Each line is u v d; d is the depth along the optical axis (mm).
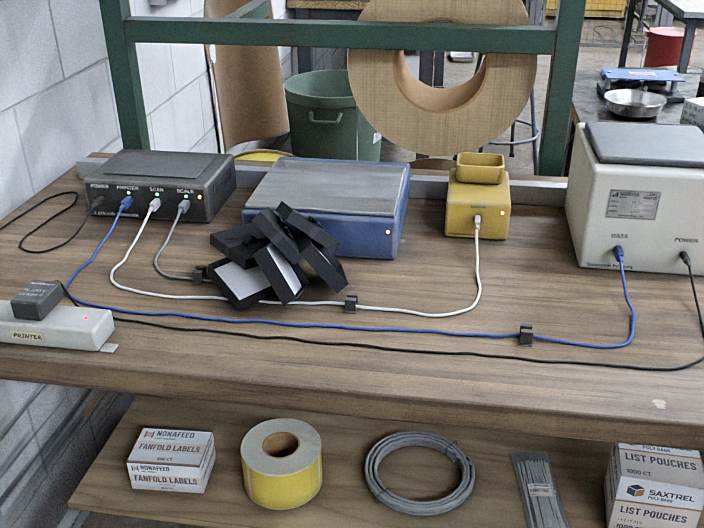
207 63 2470
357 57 1611
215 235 1100
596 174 1070
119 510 1533
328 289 1097
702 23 3276
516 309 1045
